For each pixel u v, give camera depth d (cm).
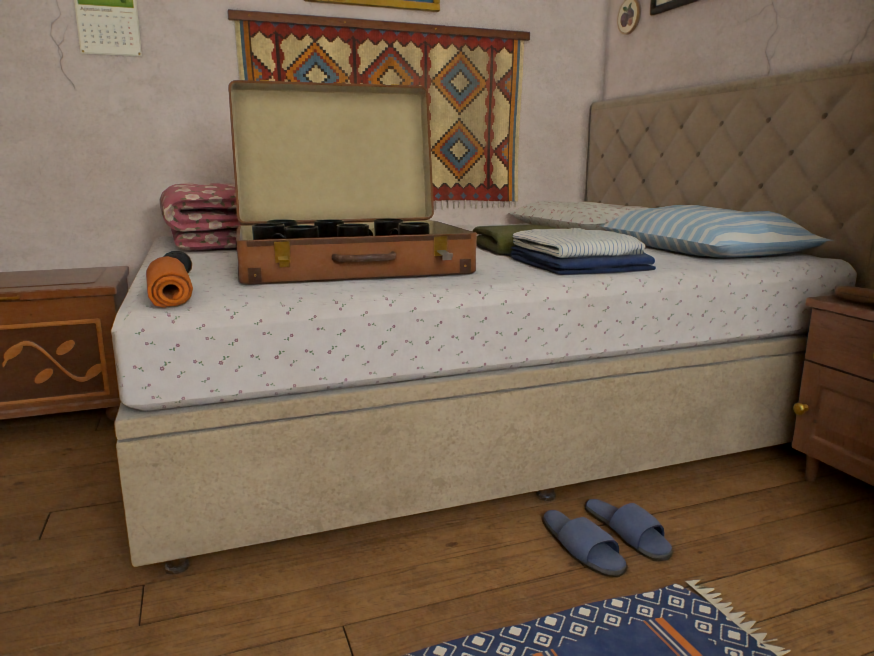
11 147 237.1
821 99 195.7
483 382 151.1
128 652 117.9
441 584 137.1
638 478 183.5
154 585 136.7
